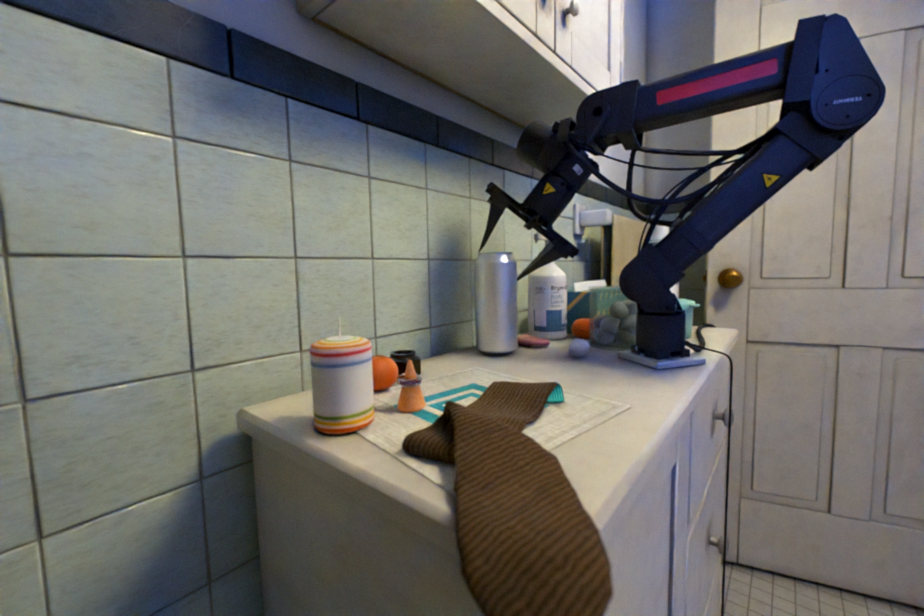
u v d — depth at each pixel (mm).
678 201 510
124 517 345
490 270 584
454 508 219
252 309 421
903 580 1099
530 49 535
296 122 450
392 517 241
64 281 310
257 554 435
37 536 306
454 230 671
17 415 294
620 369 508
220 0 392
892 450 1087
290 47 448
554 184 566
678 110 491
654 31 1493
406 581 260
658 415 349
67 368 314
